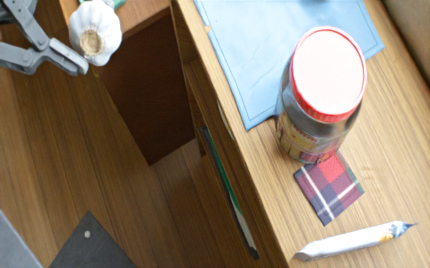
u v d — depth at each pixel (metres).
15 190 1.508
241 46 0.615
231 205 1.092
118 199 1.488
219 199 1.405
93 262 1.422
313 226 0.549
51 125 1.568
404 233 0.542
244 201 0.834
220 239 1.441
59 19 1.684
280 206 0.557
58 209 1.485
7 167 1.532
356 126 0.581
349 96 0.444
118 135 1.548
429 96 0.589
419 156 0.567
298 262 0.538
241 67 0.607
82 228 1.452
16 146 1.551
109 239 1.440
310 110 0.445
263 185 0.565
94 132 1.554
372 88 0.595
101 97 1.589
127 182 1.503
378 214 0.549
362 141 0.575
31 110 1.586
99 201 1.488
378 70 0.601
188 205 1.475
